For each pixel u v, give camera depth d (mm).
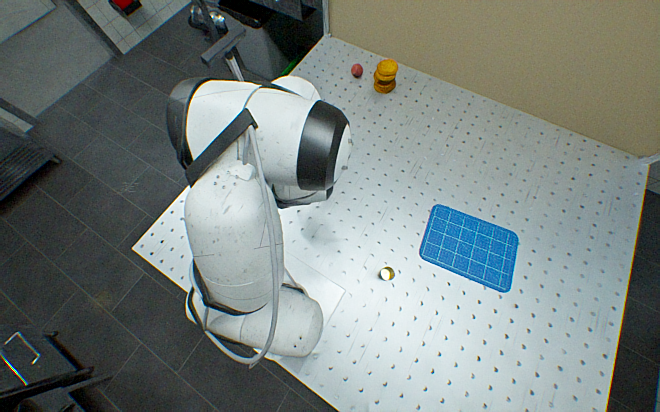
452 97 1052
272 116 238
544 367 684
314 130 234
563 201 863
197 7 2204
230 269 255
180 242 849
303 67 1144
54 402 1067
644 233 1599
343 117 256
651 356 1349
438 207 866
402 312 747
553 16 738
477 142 964
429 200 880
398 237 836
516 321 729
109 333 1472
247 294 294
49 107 2159
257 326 388
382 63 1003
